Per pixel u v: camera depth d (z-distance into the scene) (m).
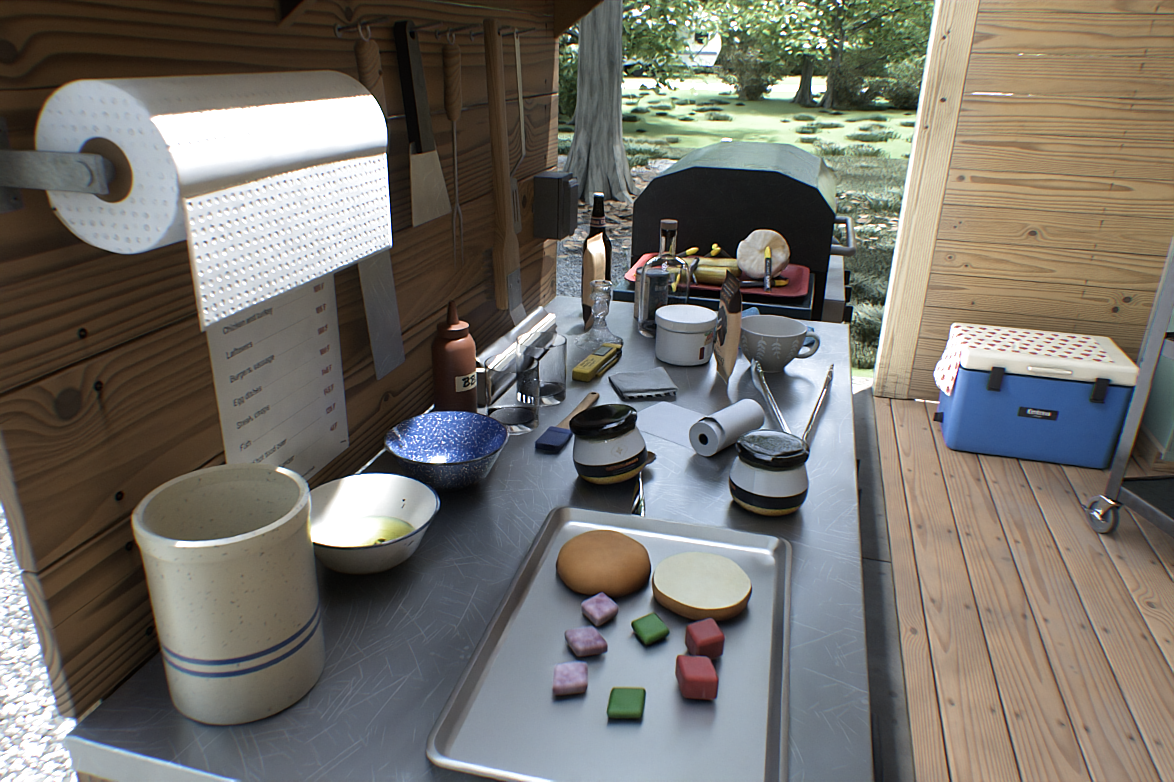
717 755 0.655
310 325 0.924
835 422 1.251
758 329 1.491
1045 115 3.153
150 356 0.702
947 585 2.411
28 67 0.563
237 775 0.629
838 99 22.505
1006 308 3.433
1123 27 2.992
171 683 0.678
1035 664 2.107
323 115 0.685
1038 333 3.273
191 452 0.765
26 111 0.566
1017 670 2.084
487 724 0.679
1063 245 3.294
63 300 0.613
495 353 1.311
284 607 0.662
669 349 1.451
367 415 1.076
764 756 0.655
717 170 2.067
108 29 0.622
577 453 1.041
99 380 0.653
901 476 3.027
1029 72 3.117
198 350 0.757
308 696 0.706
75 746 0.659
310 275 0.688
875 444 3.263
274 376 0.871
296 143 0.646
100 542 0.674
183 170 0.534
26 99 0.565
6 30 0.545
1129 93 3.057
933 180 3.335
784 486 0.970
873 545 2.596
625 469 1.023
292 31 0.832
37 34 0.567
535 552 0.887
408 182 1.107
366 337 1.049
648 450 1.150
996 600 2.350
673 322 1.426
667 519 0.949
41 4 0.567
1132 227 3.208
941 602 2.335
